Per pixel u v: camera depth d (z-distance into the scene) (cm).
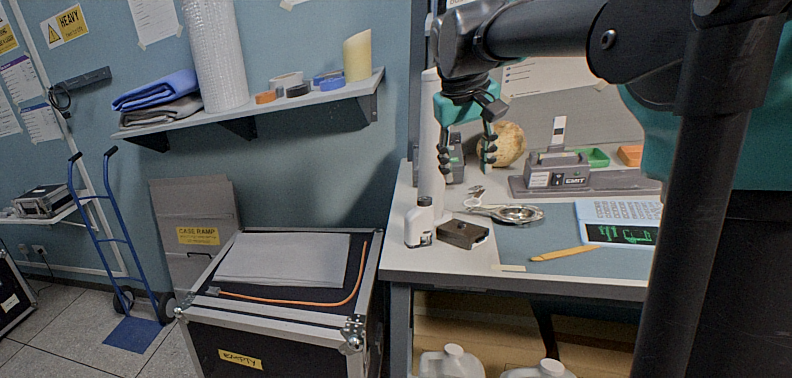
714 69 12.8
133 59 163.5
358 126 131.7
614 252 66.6
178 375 188.3
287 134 146.4
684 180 14.2
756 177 16.8
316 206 156.6
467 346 120.4
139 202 211.3
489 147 65.8
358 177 141.3
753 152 16.6
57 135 216.1
